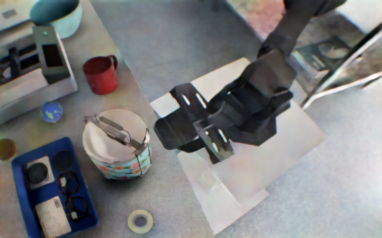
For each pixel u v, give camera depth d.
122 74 0.739
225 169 0.729
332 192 1.447
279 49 0.315
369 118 1.560
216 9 1.995
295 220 1.432
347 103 1.609
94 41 0.798
